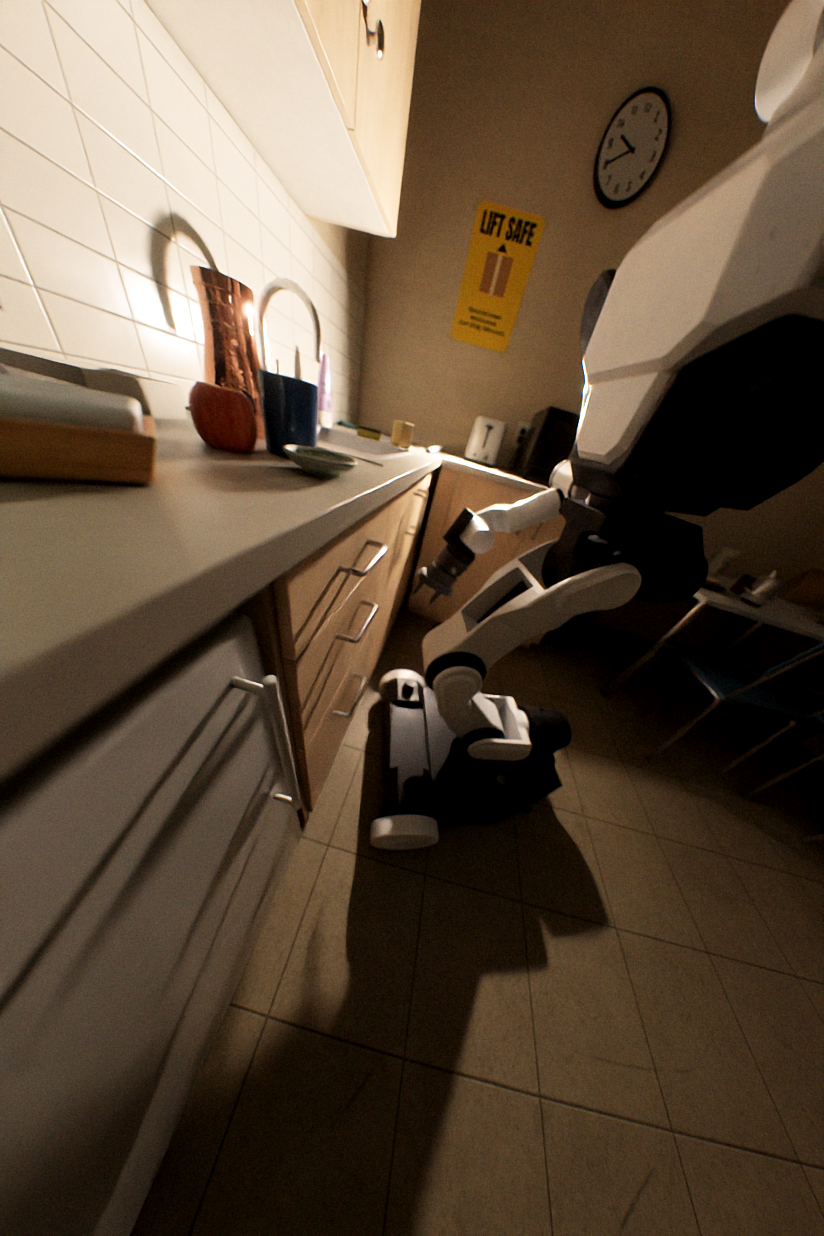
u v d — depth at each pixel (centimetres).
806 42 19.4
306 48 38.7
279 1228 37.3
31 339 38.2
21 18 29.3
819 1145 52.3
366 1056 50.5
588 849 89.4
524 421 142.0
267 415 35.3
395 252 114.1
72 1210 20.5
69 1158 18.7
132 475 18.2
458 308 121.0
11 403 13.6
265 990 53.9
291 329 86.7
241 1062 47.1
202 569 12.8
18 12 29.0
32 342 38.4
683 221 24.0
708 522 152.5
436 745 89.4
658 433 29.4
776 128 21.5
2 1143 13.5
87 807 13.6
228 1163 40.1
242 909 41.5
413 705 97.4
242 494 22.4
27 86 31.2
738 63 76.3
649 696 166.3
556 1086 52.2
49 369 33.1
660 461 30.5
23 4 29.1
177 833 21.2
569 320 116.8
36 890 12.2
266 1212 38.0
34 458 15.1
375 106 52.7
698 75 78.7
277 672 33.0
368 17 44.1
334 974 57.6
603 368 34.0
